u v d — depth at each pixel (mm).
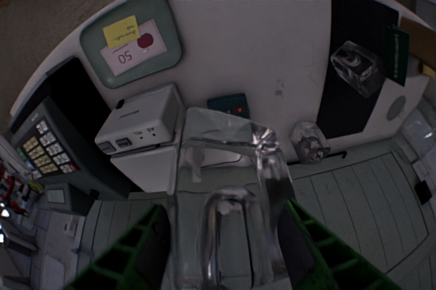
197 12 190
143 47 222
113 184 305
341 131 420
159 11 177
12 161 414
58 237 494
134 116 226
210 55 254
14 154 393
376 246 255
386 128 416
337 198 395
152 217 51
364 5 130
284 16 193
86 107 237
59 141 187
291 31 214
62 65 164
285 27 209
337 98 323
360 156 453
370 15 141
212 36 226
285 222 54
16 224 565
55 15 444
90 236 448
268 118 378
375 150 447
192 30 214
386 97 303
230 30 218
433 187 236
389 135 452
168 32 208
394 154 404
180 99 306
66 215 587
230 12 193
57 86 161
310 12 179
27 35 401
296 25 204
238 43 238
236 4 181
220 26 212
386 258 214
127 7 156
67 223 496
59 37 606
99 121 275
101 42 193
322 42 222
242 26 213
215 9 188
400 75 190
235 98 292
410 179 313
